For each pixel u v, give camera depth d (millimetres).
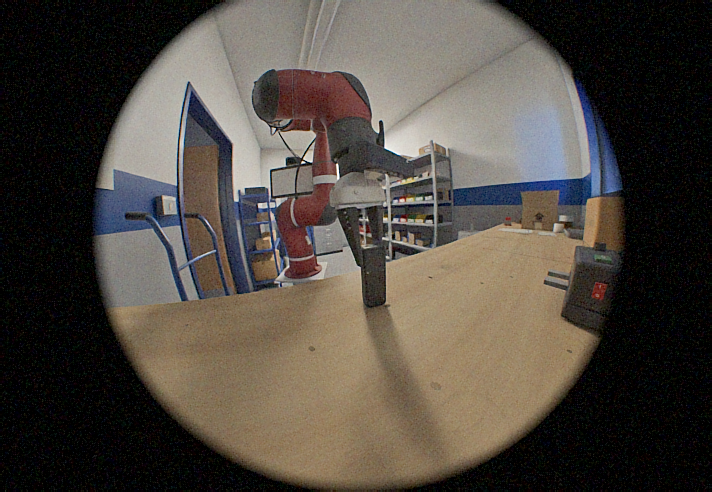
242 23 537
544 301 154
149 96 255
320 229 3451
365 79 1463
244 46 744
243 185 1855
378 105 2025
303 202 558
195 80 511
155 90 273
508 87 891
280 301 261
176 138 493
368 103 204
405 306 235
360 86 192
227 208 1414
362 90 195
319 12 598
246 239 1848
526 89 757
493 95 1054
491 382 82
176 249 528
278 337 169
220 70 755
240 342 149
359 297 277
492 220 1404
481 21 540
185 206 1128
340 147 200
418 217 2074
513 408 53
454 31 707
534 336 108
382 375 117
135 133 246
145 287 303
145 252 332
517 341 112
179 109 460
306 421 72
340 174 223
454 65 1102
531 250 383
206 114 756
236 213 1544
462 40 776
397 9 600
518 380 72
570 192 681
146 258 333
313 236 3390
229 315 200
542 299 160
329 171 538
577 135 533
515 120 957
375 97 1827
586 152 445
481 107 1220
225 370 103
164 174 446
